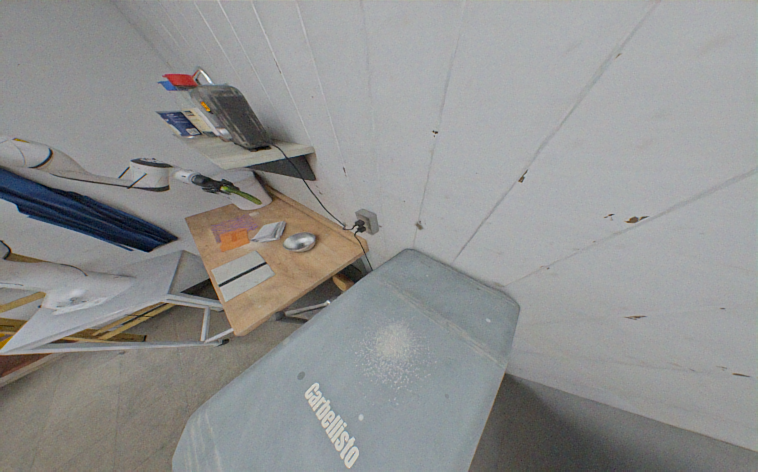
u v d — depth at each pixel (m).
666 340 0.245
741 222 0.137
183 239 1.245
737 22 0.093
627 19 0.110
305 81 0.322
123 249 1.060
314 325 0.302
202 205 1.204
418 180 0.323
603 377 0.403
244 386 0.242
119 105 0.775
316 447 0.196
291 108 0.413
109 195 0.903
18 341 0.533
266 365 0.260
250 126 0.392
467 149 0.228
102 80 0.717
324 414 0.214
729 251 0.151
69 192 0.800
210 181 0.808
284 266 0.768
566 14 0.121
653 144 0.137
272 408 0.223
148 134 0.875
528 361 0.618
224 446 0.200
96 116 0.753
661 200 0.155
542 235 0.248
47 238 0.850
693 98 0.115
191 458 0.198
